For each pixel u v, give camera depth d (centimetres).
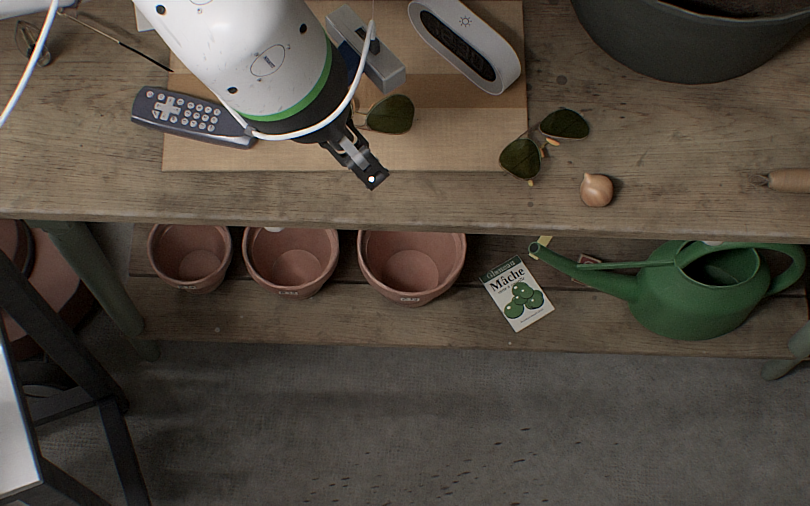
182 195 139.6
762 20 123.6
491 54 136.8
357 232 210.4
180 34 87.2
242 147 140.0
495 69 137.7
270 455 214.7
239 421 216.8
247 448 215.1
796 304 206.5
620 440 216.2
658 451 215.6
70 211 138.9
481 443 215.8
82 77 144.9
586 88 145.0
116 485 212.6
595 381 220.0
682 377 220.4
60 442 215.2
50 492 129.9
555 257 185.1
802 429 217.2
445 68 145.2
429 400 218.5
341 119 106.2
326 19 106.9
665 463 214.8
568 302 206.3
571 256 209.2
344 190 140.0
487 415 217.6
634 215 139.3
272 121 98.5
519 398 218.8
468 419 217.3
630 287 197.2
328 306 205.6
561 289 208.4
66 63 145.6
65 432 215.8
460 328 204.5
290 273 207.0
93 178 140.3
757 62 141.9
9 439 125.6
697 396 219.2
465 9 138.6
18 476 124.3
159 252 198.7
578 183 140.6
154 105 140.7
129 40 146.8
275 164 140.5
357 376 219.9
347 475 213.6
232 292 206.3
